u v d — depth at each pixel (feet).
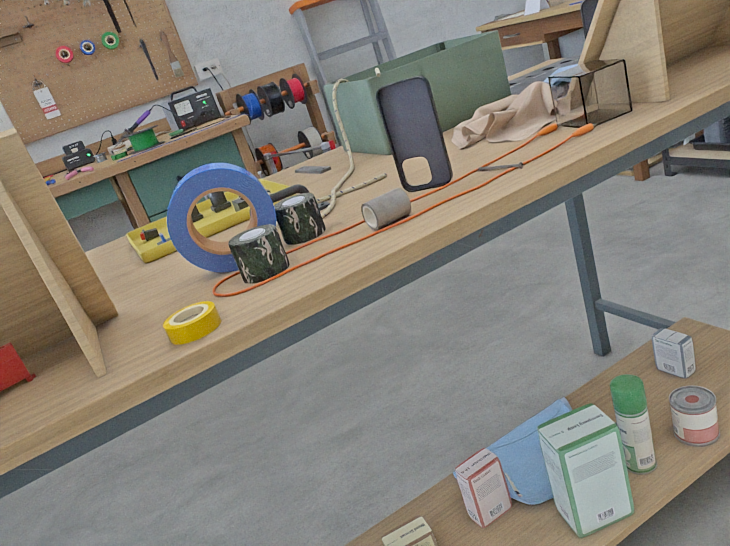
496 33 3.839
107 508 6.138
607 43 3.053
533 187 2.450
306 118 10.612
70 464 7.134
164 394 2.077
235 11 9.722
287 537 5.024
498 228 2.580
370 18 10.643
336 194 3.160
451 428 5.637
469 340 6.925
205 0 9.490
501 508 3.692
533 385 5.841
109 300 2.413
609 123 2.865
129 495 6.224
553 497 3.588
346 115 3.949
